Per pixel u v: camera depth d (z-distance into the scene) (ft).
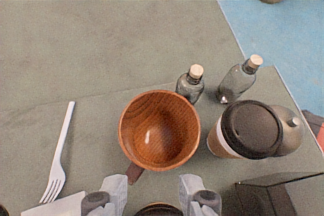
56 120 0.872
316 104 4.632
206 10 1.300
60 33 1.126
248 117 0.571
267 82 1.047
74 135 0.850
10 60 1.024
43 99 0.945
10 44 1.068
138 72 1.051
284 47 5.343
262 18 5.777
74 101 0.918
